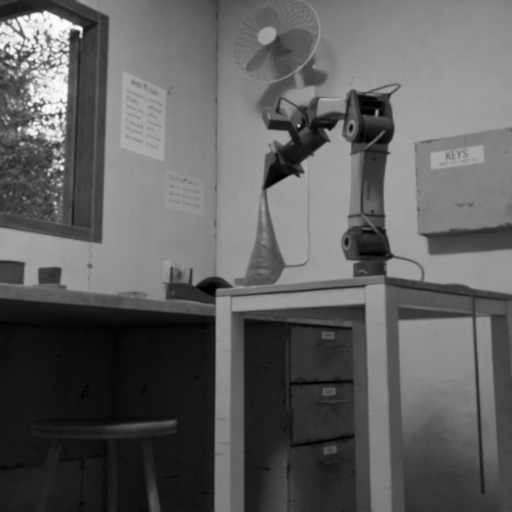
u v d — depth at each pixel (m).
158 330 2.371
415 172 2.612
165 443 2.295
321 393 2.255
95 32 2.605
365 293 1.317
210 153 3.029
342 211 2.734
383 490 1.246
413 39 2.688
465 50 2.582
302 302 1.398
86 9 2.561
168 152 2.827
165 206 2.781
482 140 2.420
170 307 1.719
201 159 2.980
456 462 2.400
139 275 2.639
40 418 2.188
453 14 2.624
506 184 2.361
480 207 2.393
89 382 2.347
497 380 1.604
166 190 2.794
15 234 2.243
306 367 2.204
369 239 1.589
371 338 1.297
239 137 3.015
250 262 1.948
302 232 2.806
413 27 2.695
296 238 2.815
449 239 2.516
